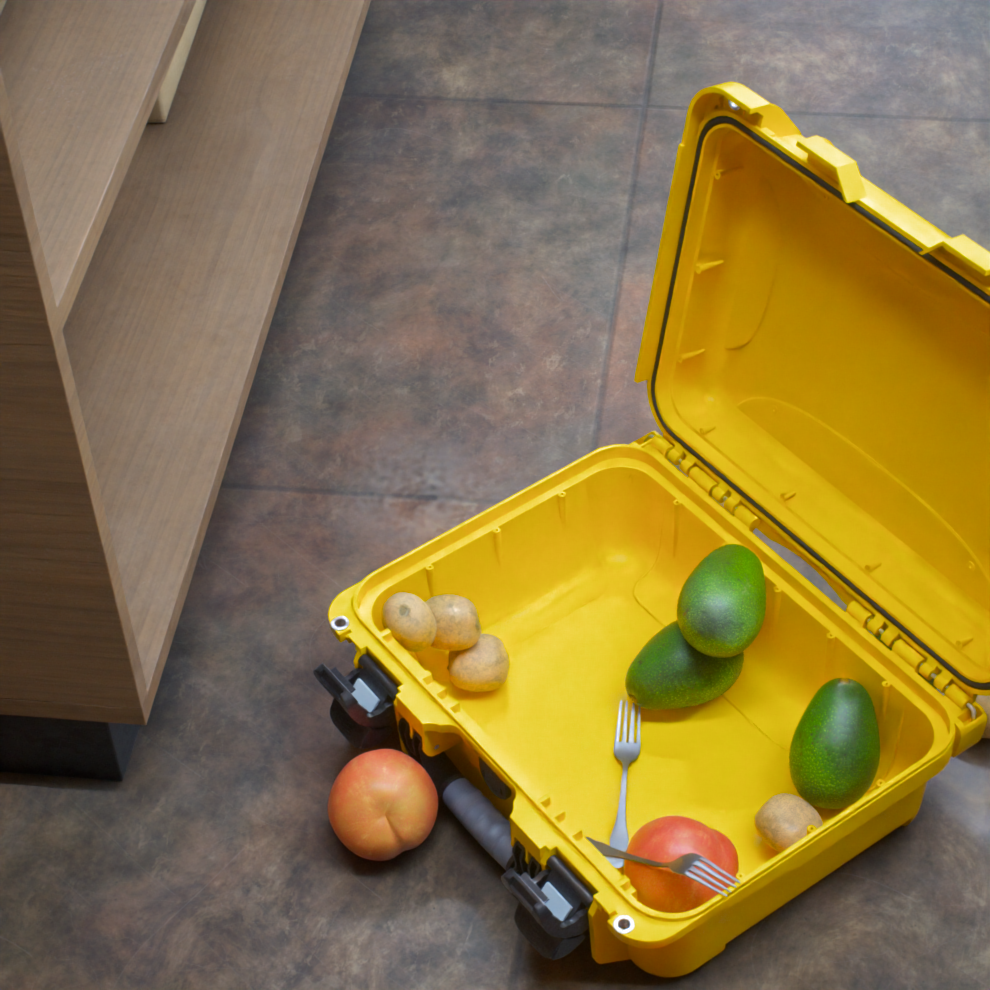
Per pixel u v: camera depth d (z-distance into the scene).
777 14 2.561
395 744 1.839
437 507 2.028
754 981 1.667
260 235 2.122
